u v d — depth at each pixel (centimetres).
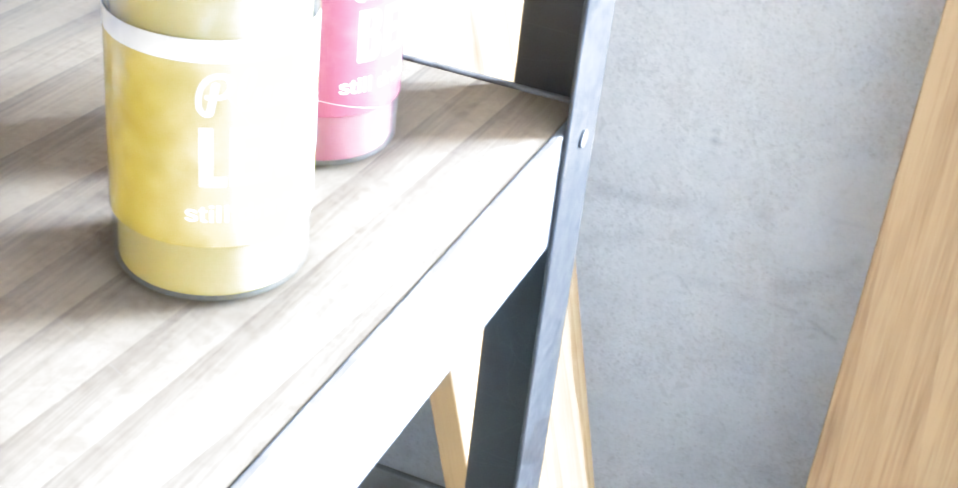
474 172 51.8
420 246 46.8
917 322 114.1
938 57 107.1
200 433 37.4
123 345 40.5
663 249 142.7
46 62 56.3
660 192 139.9
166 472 36.0
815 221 134.7
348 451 42.1
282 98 40.0
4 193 47.2
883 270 113.8
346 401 40.7
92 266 43.9
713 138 135.0
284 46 39.2
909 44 123.6
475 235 47.9
